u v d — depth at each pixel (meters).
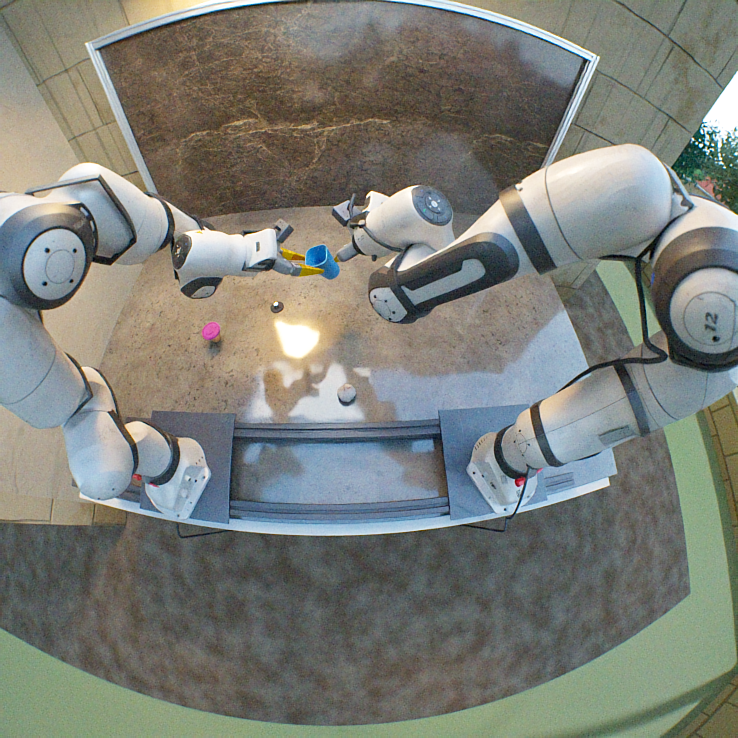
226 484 0.610
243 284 0.959
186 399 0.742
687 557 1.175
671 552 1.212
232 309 0.904
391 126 0.885
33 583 0.708
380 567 1.224
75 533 0.973
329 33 0.532
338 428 0.717
